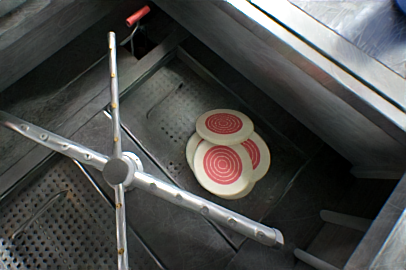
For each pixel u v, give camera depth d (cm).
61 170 39.5
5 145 38.4
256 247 32.9
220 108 43.0
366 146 32.2
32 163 37.4
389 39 26.1
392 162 30.6
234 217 28.5
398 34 26.3
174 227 33.9
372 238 20.4
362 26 26.7
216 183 34.1
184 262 32.3
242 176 34.1
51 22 38.6
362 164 34.9
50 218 36.9
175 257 32.6
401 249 19.0
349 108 30.0
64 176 39.1
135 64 43.5
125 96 42.7
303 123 38.9
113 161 26.5
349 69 24.9
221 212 28.7
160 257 32.6
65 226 36.5
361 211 30.6
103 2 44.3
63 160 40.1
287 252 32.6
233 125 36.7
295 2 28.1
